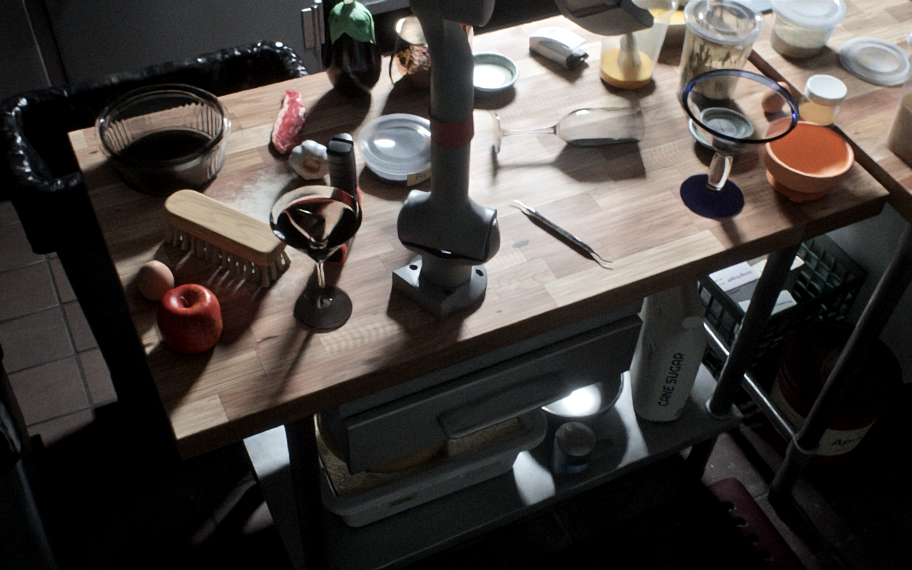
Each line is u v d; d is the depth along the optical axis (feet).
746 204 4.788
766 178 4.919
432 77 3.451
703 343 5.842
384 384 4.108
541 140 5.009
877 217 7.093
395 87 5.125
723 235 4.641
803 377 6.842
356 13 4.811
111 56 7.860
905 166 4.938
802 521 6.992
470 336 4.164
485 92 5.236
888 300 5.389
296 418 4.000
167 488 6.879
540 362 4.476
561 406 6.429
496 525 5.945
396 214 4.608
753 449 7.367
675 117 5.190
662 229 4.644
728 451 7.337
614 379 6.395
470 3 3.099
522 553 6.713
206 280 4.282
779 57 5.479
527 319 4.248
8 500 4.790
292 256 4.401
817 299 7.141
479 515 5.891
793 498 7.109
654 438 6.314
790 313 7.076
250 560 6.569
